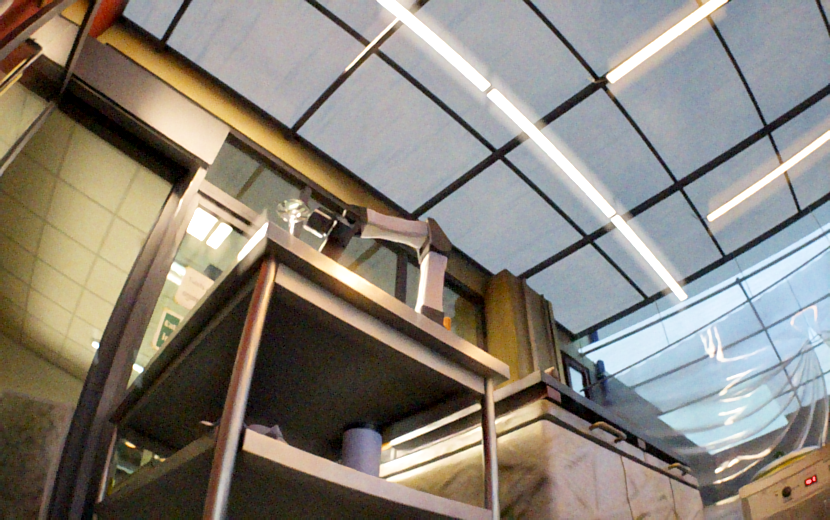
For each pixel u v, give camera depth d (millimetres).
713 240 3746
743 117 2893
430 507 836
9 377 4595
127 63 2271
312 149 3347
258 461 679
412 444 1468
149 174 3157
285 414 1333
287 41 2775
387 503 795
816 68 2473
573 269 4154
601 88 2898
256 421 1378
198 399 1304
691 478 1712
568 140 3215
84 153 2992
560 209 3647
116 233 3558
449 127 3208
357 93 3047
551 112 3012
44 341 4821
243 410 688
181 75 2775
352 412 1306
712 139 3068
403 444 1481
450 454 1334
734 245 3811
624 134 3134
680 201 3515
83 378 5376
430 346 1079
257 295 818
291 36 2750
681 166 3274
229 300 969
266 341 1081
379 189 3630
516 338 3575
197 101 2780
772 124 2825
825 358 4832
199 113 2523
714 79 2723
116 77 2175
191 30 2688
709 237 3767
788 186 3270
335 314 933
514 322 3669
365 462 1010
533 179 3483
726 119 2930
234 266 917
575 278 4237
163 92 2388
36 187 3183
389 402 1260
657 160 3261
